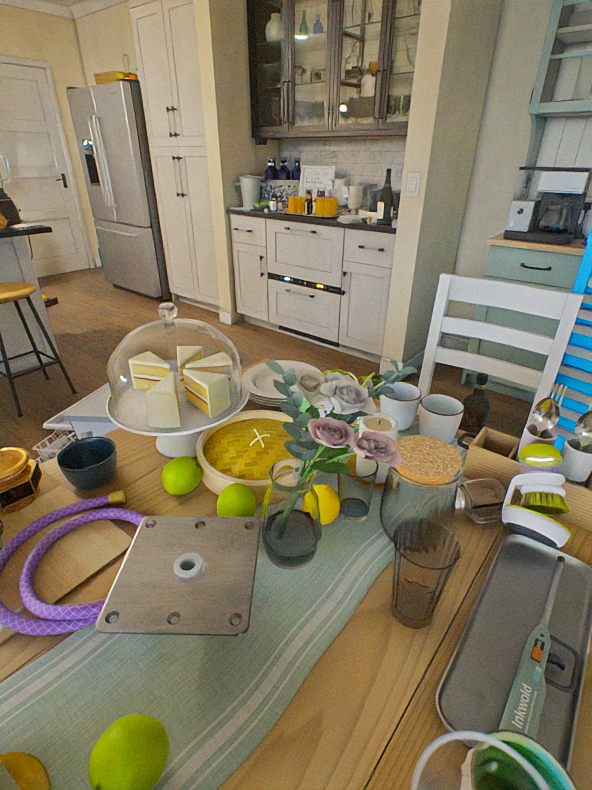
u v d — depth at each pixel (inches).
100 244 172.56
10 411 95.39
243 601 20.28
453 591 23.78
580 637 21.33
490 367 55.20
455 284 54.28
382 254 101.89
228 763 16.97
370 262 104.72
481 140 100.85
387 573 24.78
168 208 146.40
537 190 82.24
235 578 21.38
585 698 19.13
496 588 23.78
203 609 19.92
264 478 29.79
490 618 22.24
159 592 20.68
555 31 76.03
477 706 18.69
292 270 121.41
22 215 183.92
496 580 24.23
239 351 124.98
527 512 24.78
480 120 98.70
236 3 109.73
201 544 23.22
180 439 34.30
